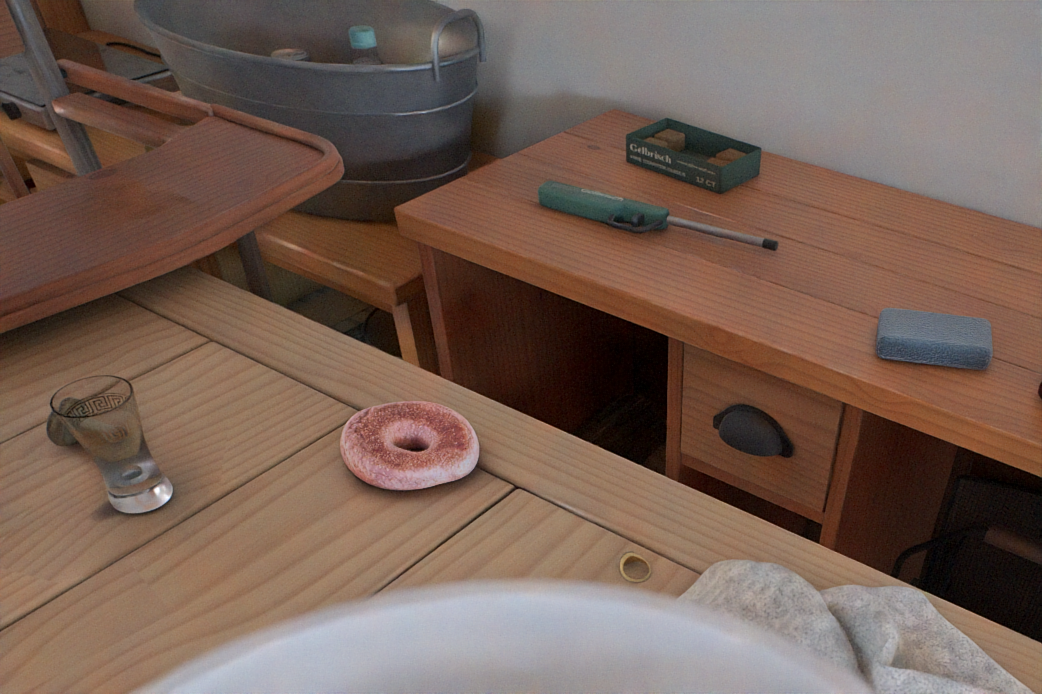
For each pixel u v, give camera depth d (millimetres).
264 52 1472
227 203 899
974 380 893
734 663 204
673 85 1291
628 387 1642
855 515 1076
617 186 1165
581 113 1401
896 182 1201
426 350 1349
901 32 1091
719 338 956
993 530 1109
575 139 1263
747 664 202
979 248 1079
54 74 1113
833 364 905
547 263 1027
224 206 895
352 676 210
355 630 201
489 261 1074
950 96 1103
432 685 221
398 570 612
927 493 1327
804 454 1003
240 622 577
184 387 743
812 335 940
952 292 1007
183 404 728
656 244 1064
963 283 1022
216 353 777
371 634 204
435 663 216
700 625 201
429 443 671
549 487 672
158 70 1620
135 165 952
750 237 1048
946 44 1072
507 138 1507
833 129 1204
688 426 1074
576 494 668
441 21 1152
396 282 1235
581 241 1063
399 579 606
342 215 1341
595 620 208
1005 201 1140
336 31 1448
